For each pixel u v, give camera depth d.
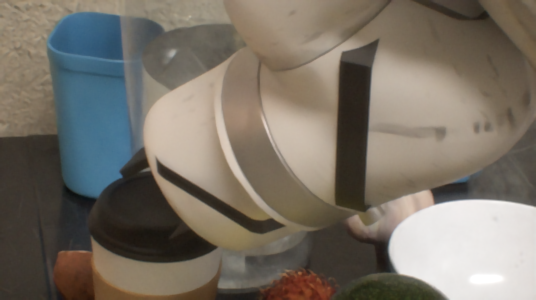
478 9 0.523
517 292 0.829
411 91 0.516
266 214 0.595
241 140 0.565
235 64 0.580
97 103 0.880
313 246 0.893
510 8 0.466
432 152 0.530
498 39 0.523
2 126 1.029
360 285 0.687
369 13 0.508
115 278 0.709
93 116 0.885
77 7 0.998
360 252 0.891
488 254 0.835
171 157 0.602
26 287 0.834
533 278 0.829
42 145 0.976
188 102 0.597
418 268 0.817
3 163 0.952
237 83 0.571
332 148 0.544
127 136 0.894
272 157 0.558
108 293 0.716
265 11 0.514
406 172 0.541
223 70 0.585
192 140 0.594
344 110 0.527
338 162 0.545
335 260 0.881
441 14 0.516
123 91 0.875
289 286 0.786
